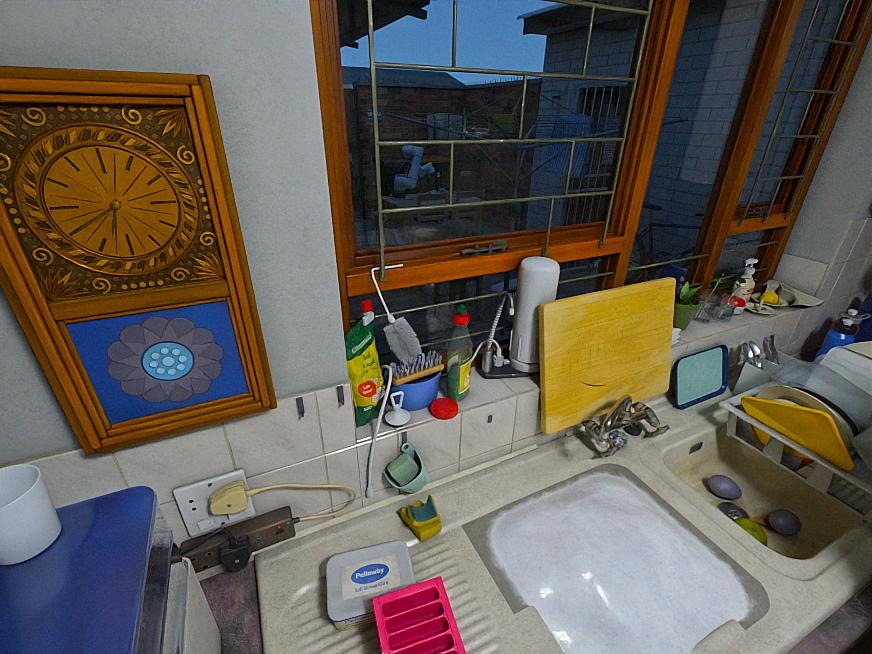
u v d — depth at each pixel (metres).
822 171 1.387
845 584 0.785
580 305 0.978
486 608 0.746
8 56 0.423
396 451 0.886
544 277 0.936
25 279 0.471
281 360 0.693
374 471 0.882
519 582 0.784
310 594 0.764
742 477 1.218
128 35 0.455
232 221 0.535
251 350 0.615
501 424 1.001
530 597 0.761
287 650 0.684
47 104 0.427
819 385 1.193
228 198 0.522
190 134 0.487
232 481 0.730
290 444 0.761
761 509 1.122
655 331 1.112
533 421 1.051
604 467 1.049
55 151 0.444
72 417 0.550
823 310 1.537
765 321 1.373
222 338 0.604
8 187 0.440
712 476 1.164
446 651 0.612
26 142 0.432
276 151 0.562
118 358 0.556
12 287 0.467
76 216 0.475
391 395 0.850
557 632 0.743
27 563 1.751
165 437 0.653
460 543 0.859
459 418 0.928
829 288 1.480
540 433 1.087
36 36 0.426
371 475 0.884
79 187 0.465
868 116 1.265
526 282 0.957
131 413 0.593
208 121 0.479
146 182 0.489
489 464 1.037
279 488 0.792
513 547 0.836
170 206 0.509
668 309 1.116
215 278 0.566
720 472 1.235
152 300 0.536
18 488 0.472
